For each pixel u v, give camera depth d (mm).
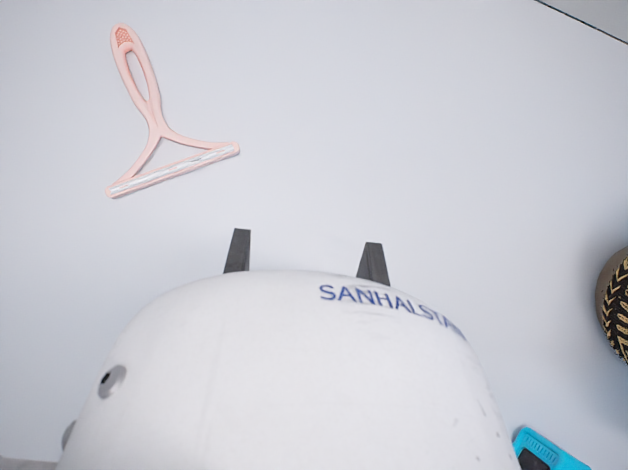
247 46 302
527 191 335
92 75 284
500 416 64
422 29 324
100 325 282
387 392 52
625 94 352
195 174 294
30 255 276
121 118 287
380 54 318
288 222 303
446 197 323
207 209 295
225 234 296
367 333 59
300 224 305
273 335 56
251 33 302
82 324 280
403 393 53
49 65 280
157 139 284
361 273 102
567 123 342
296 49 307
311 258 306
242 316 59
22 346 273
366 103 315
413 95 321
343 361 54
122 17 288
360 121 314
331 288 66
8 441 270
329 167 309
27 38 278
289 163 305
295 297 63
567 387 336
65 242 279
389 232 315
